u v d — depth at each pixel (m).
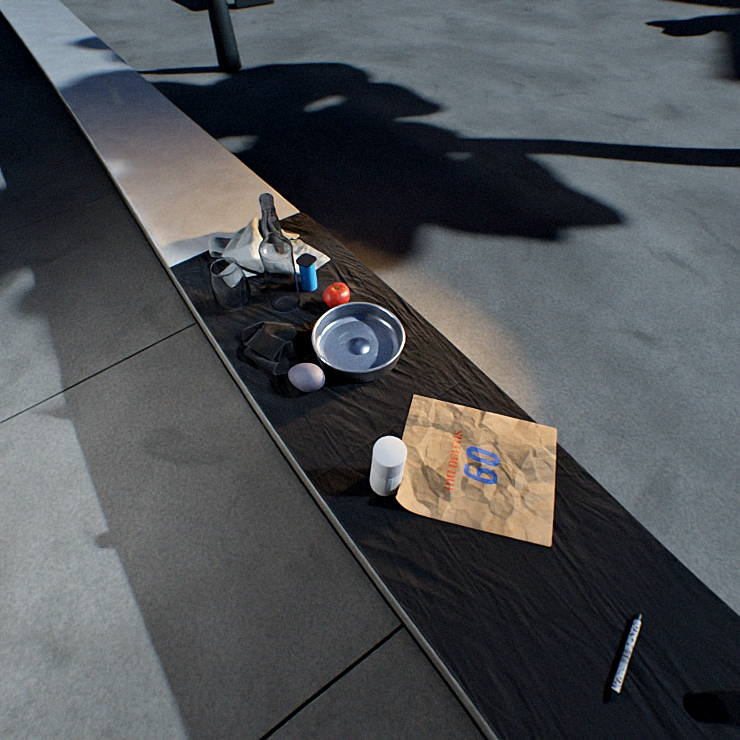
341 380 0.886
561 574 0.657
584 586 0.645
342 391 0.870
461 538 0.696
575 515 0.716
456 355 0.928
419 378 0.891
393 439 0.659
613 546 0.682
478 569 0.665
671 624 0.610
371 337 0.941
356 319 0.973
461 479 0.758
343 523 0.711
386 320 0.956
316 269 1.091
